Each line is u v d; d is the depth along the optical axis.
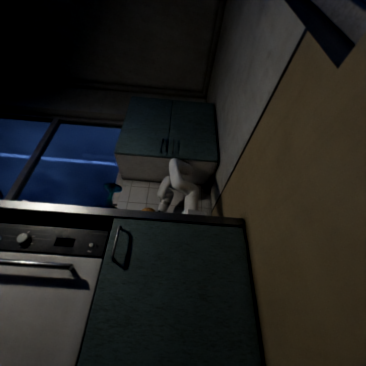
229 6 1.460
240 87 1.037
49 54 2.079
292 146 0.531
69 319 0.638
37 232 0.781
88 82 2.295
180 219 0.803
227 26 1.475
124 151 1.351
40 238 0.769
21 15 1.803
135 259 0.713
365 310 0.306
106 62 2.115
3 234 0.769
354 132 0.349
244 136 0.917
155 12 1.729
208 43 1.909
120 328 0.601
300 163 0.492
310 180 0.451
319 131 0.435
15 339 0.603
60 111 2.101
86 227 0.939
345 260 0.347
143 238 0.757
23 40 1.979
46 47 2.022
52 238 0.772
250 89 0.887
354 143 0.347
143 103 1.657
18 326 0.621
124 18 1.778
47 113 2.133
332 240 0.378
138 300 0.644
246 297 0.668
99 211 0.800
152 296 0.652
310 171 0.454
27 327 0.621
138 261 0.710
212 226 0.801
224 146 1.280
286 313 0.501
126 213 0.803
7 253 0.736
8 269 0.707
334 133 0.393
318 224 0.416
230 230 0.796
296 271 0.475
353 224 0.337
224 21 1.604
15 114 2.115
